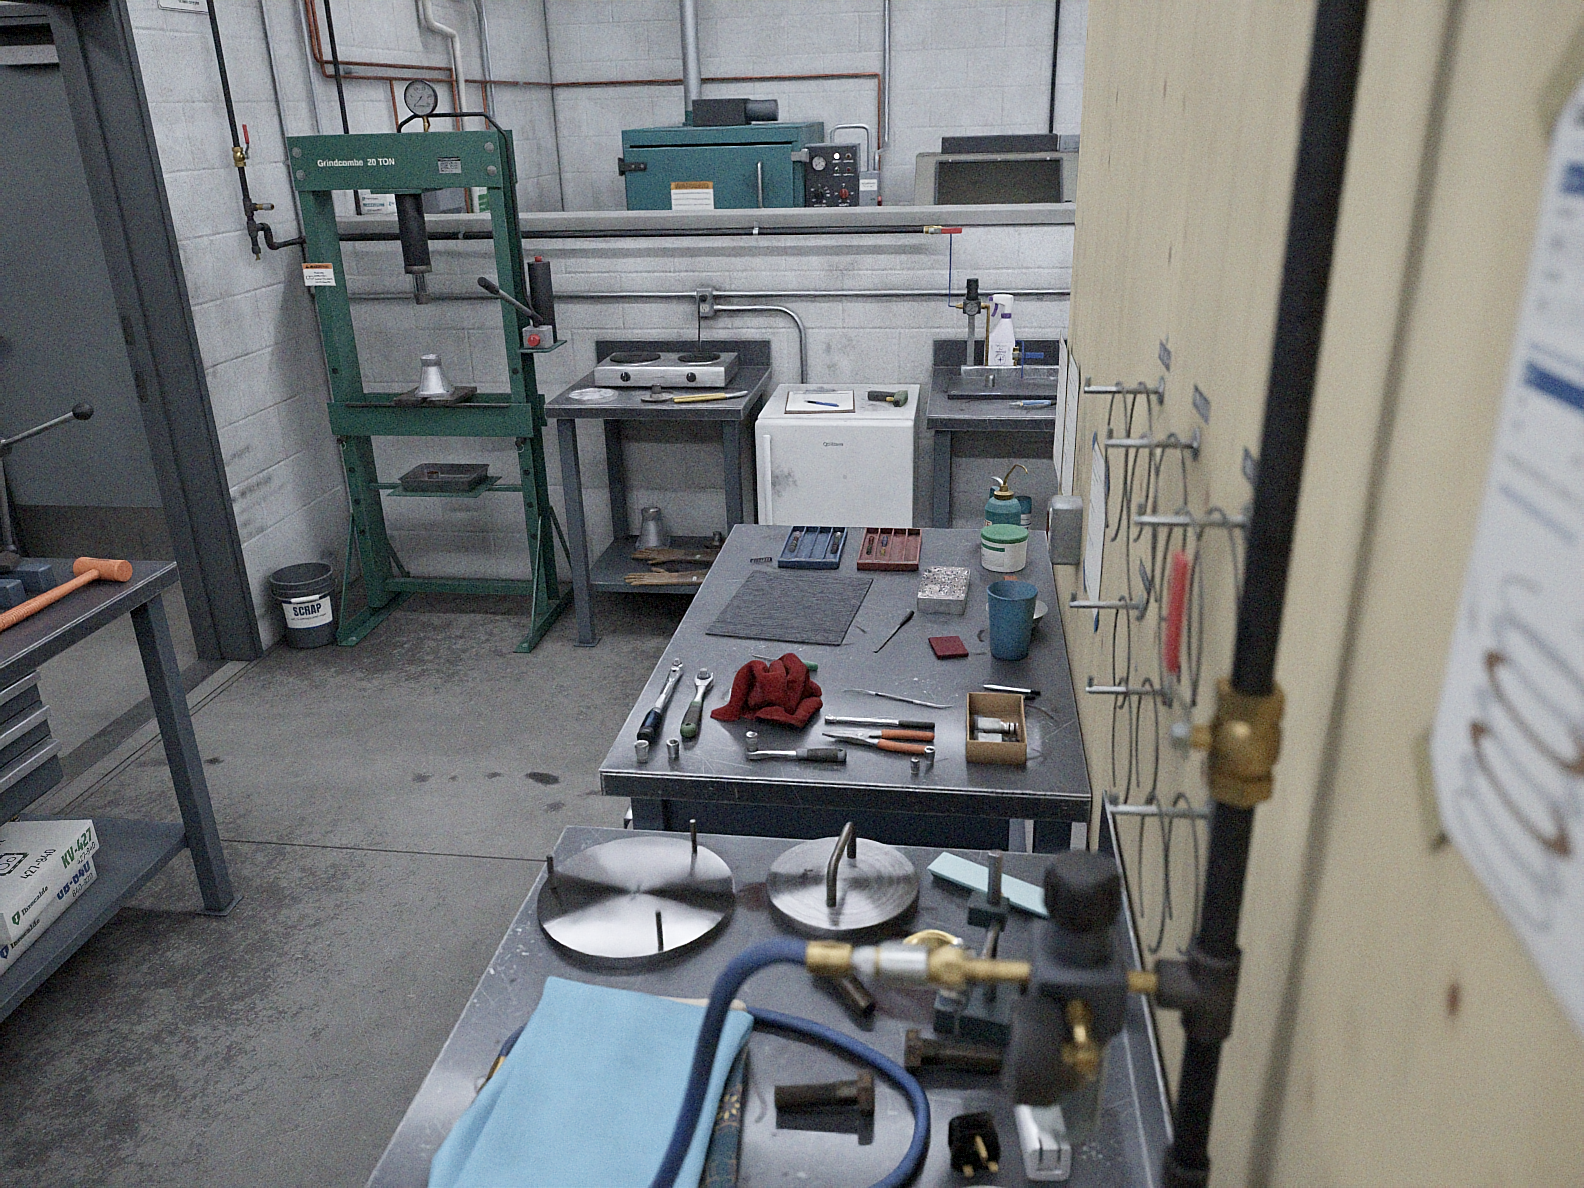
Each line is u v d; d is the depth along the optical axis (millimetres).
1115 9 1647
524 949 1370
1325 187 504
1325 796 624
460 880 2978
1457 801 457
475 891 2934
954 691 1938
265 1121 2278
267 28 4175
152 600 2594
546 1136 1087
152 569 2573
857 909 1383
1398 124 546
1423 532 503
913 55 6721
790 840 1558
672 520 4676
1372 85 583
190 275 3824
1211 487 928
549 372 4521
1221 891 641
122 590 2462
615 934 1366
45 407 4897
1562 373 387
